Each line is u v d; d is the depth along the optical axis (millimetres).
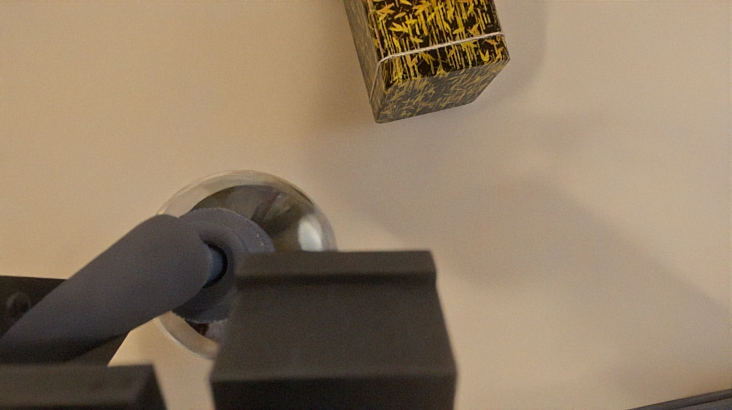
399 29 216
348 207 270
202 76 272
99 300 83
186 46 274
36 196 256
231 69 274
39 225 255
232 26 277
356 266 57
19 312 94
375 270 56
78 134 262
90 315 82
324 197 269
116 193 260
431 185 276
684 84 298
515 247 275
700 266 284
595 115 290
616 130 290
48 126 261
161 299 84
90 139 262
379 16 216
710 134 295
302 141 272
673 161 291
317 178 271
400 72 214
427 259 58
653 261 281
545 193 281
